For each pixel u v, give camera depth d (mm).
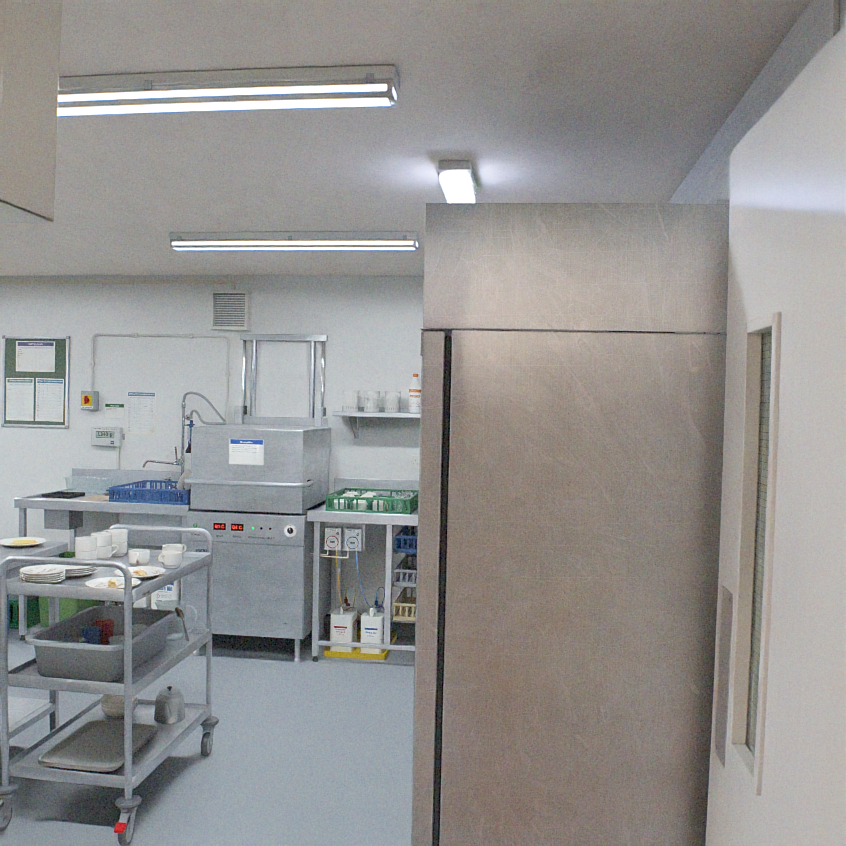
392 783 3367
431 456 1745
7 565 2876
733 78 2023
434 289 1734
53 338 5756
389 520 4819
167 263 5155
